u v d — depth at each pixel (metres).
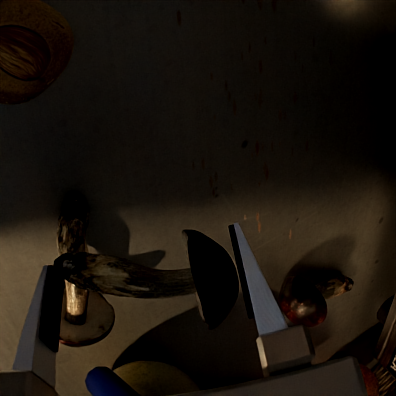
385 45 0.201
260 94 0.187
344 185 0.236
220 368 0.274
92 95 0.159
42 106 0.153
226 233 0.218
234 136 0.193
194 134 0.185
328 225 0.246
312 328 0.294
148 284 0.138
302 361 0.102
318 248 0.253
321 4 0.176
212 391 0.092
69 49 0.123
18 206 0.168
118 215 0.189
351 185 0.239
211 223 0.211
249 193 0.212
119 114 0.167
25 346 0.124
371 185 0.246
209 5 0.159
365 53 0.199
